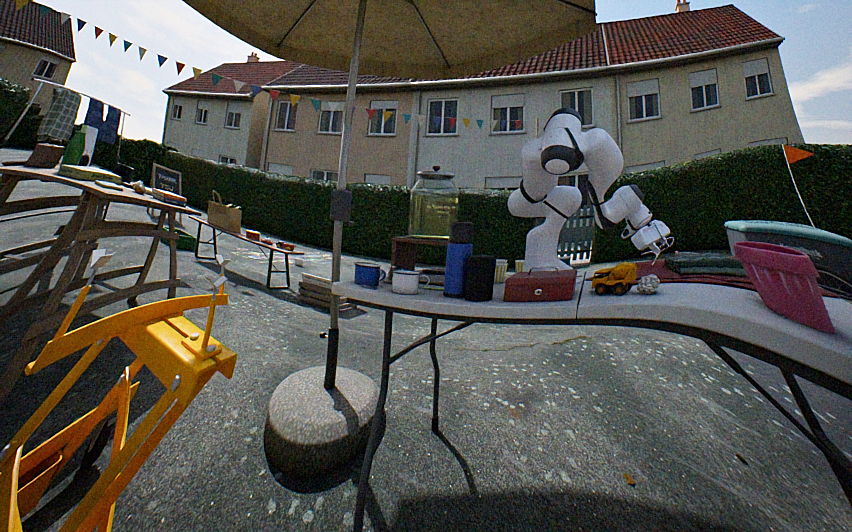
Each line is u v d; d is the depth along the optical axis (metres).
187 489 1.063
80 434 1.093
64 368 1.524
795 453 1.458
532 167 1.200
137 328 0.962
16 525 0.974
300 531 0.969
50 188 5.452
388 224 7.236
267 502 1.021
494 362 1.782
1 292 2.191
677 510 1.141
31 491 1.049
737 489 1.254
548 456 1.192
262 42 2.991
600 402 1.455
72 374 0.950
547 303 0.905
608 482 1.156
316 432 1.118
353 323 2.409
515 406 1.390
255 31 2.932
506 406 1.386
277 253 5.318
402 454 1.143
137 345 0.931
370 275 1.167
